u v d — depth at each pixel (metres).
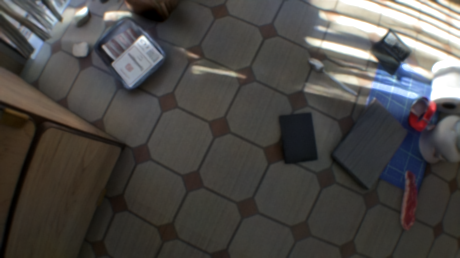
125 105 0.613
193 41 0.637
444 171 0.572
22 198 0.279
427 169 0.575
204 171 0.586
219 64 0.626
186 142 0.597
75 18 0.632
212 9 0.652
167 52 0.634
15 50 0.580
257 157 0.589
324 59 0.626
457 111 0.547
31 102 0.344
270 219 0.566
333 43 0.633
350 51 0.629
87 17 0.645
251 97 0.612
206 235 0.562
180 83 0.620
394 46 0.624
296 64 0.624
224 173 0.585
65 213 0.406
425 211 0.556
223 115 0.606
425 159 0.572
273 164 0.586
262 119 0.603
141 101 0.614
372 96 0.605
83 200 0.459
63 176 0.366
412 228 0.550
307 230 0.560
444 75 0.530
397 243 0.545
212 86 0.617
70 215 0.426
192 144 0.596
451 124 0.472
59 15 0.612
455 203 0.555
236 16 0.648
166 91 0.617
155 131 0.602
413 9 0.654
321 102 0.608
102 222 0.568
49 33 0.656
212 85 0.618
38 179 0.305
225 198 0.575
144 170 0.588
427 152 0.558
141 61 0.599
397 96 0.605
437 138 0.500
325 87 0.614
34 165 0.288
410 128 0.590
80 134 0.377
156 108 0.611
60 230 0.404
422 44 0.634
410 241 0.544
